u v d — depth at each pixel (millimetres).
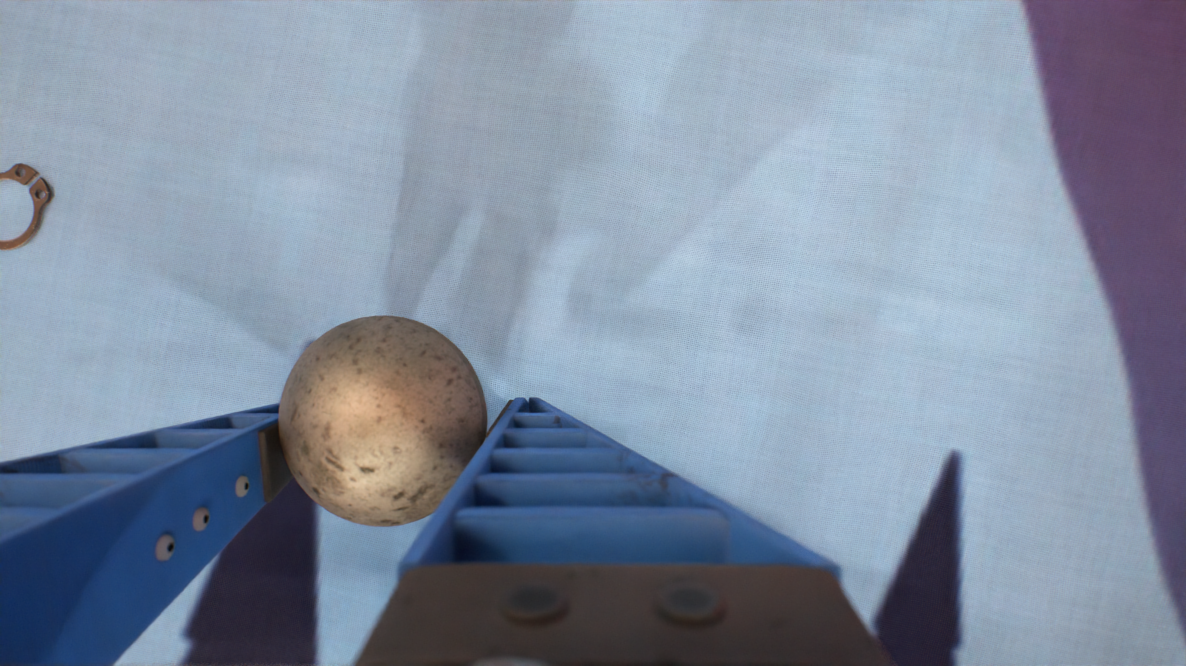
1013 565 135
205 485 89
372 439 95
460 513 66
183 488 84
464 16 142
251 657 145
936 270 136
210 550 90
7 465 84
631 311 140
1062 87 134
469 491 74
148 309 147
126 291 147
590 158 141
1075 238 134
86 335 148
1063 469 134
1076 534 134
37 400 149
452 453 100
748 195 138
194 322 146
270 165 145
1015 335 135
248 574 145
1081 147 134
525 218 141
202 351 146
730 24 139
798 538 138
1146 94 133
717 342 139
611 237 140
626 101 140
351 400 96
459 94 142
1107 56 134
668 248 139
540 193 141
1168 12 133
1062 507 134
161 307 147
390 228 143
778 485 138
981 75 135
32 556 62
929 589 136
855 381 137
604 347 140
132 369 147
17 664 60
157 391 147
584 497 76
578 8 141
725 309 139
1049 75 134
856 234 137
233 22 146
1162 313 133
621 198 140
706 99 139
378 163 144
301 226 145
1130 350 133
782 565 53
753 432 138
